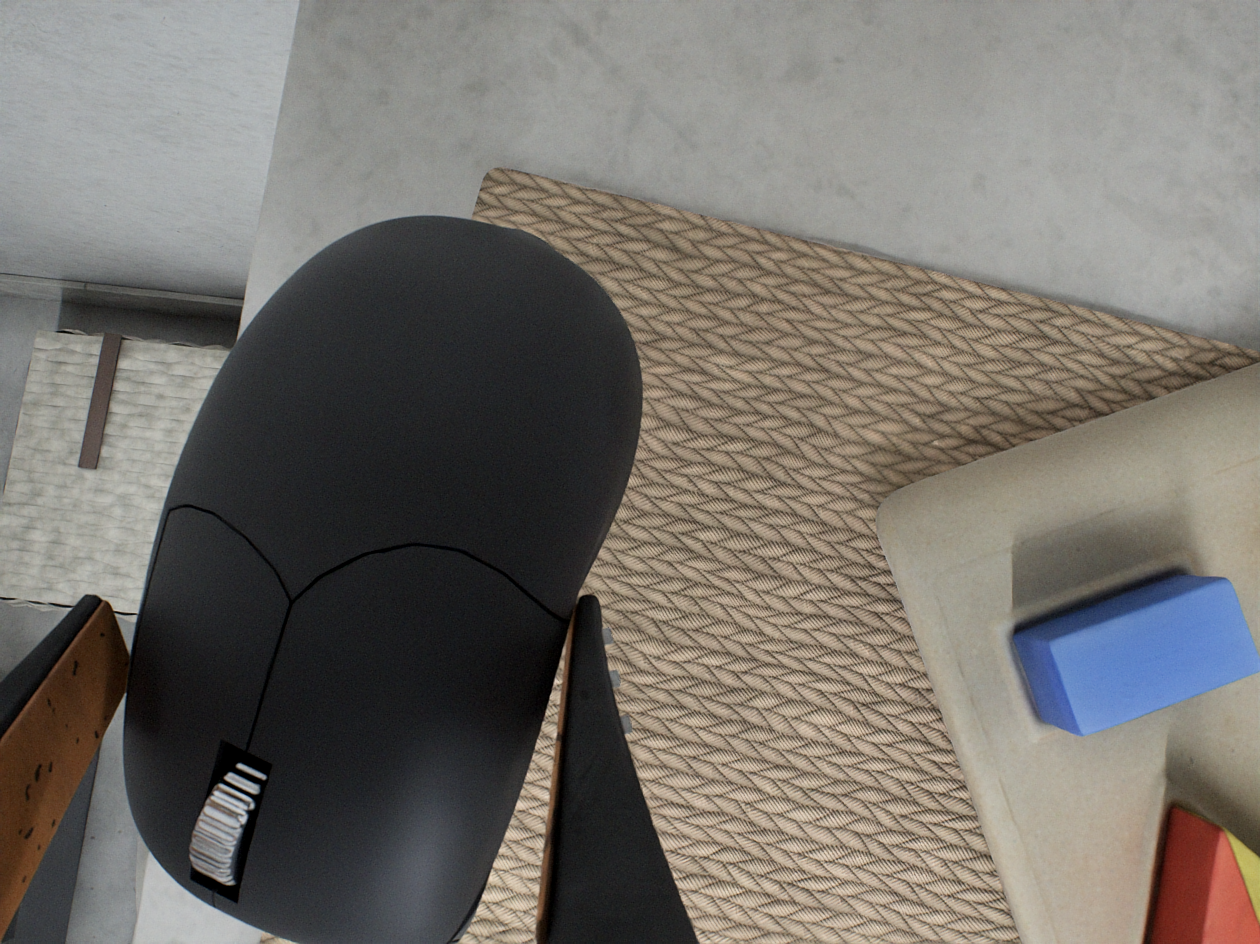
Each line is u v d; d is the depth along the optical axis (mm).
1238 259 327
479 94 336
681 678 305
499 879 297
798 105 335
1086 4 340
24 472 1027
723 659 306
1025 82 336
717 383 318
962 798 300
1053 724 279
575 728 143
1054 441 304
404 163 333
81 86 695
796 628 307
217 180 836
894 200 330
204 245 1006
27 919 1058
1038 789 286
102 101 714
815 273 323
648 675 305
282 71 644
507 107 335
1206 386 308
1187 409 302
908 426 316
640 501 313
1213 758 288
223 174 822
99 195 900
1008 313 321
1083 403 317
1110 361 319
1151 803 286
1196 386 310
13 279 1186
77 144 794
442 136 334
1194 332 324
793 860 297
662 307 322
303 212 330
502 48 338
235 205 888
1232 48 338
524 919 295
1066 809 285
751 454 315
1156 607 265
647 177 332
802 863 297
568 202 327
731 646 306
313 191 331
